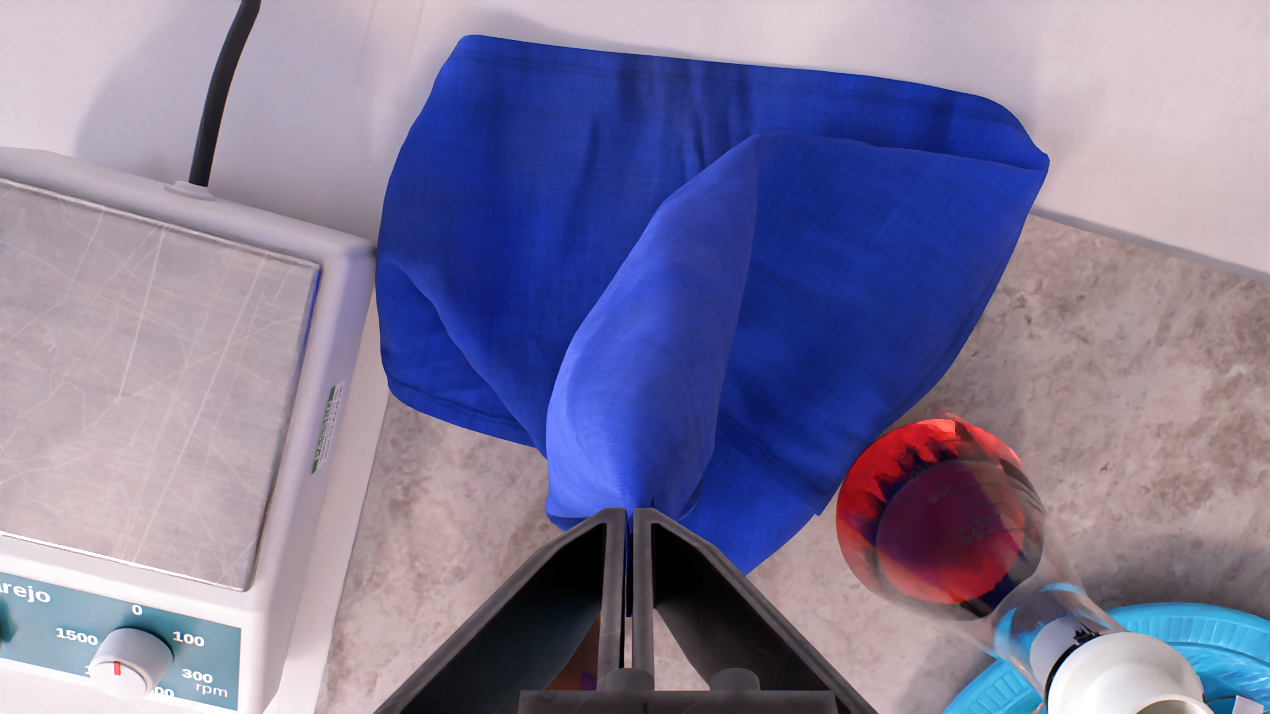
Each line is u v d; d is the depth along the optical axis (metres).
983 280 0.356
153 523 0.314
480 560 0.382
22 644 0.345
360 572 0.381
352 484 0.378
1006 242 0.352
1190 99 0.363
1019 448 0.381
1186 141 0.365
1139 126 0.364
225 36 0.347
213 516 0.314
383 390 0.372
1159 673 0.224
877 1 0.353
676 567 0.122
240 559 0.317
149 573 0.323
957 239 0.343
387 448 0.373
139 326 0.303
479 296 0.347
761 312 0.363
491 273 0.351
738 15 0.352
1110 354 0.376
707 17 0.352
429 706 0.101
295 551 0.343
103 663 0.324
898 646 0.395
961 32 0.356
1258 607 0.397
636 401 0.158
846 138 0.358
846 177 0.351
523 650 0.116
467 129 0.345
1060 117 0.362
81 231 0.297
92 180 0.303
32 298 0.300
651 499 0.136
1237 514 0.389
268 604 0.330
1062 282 0.370
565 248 0.360
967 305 0.357
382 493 0.376
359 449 0.376
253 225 0.307
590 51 0.349
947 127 0.359
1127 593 0.394
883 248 0.350
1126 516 0.388
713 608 0.117
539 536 0.381
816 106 0.356
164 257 0.299
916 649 0.395
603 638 0.094
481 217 0.349
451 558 0.382
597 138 0.354
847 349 0.348
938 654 0.396
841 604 0.391
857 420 0.348
